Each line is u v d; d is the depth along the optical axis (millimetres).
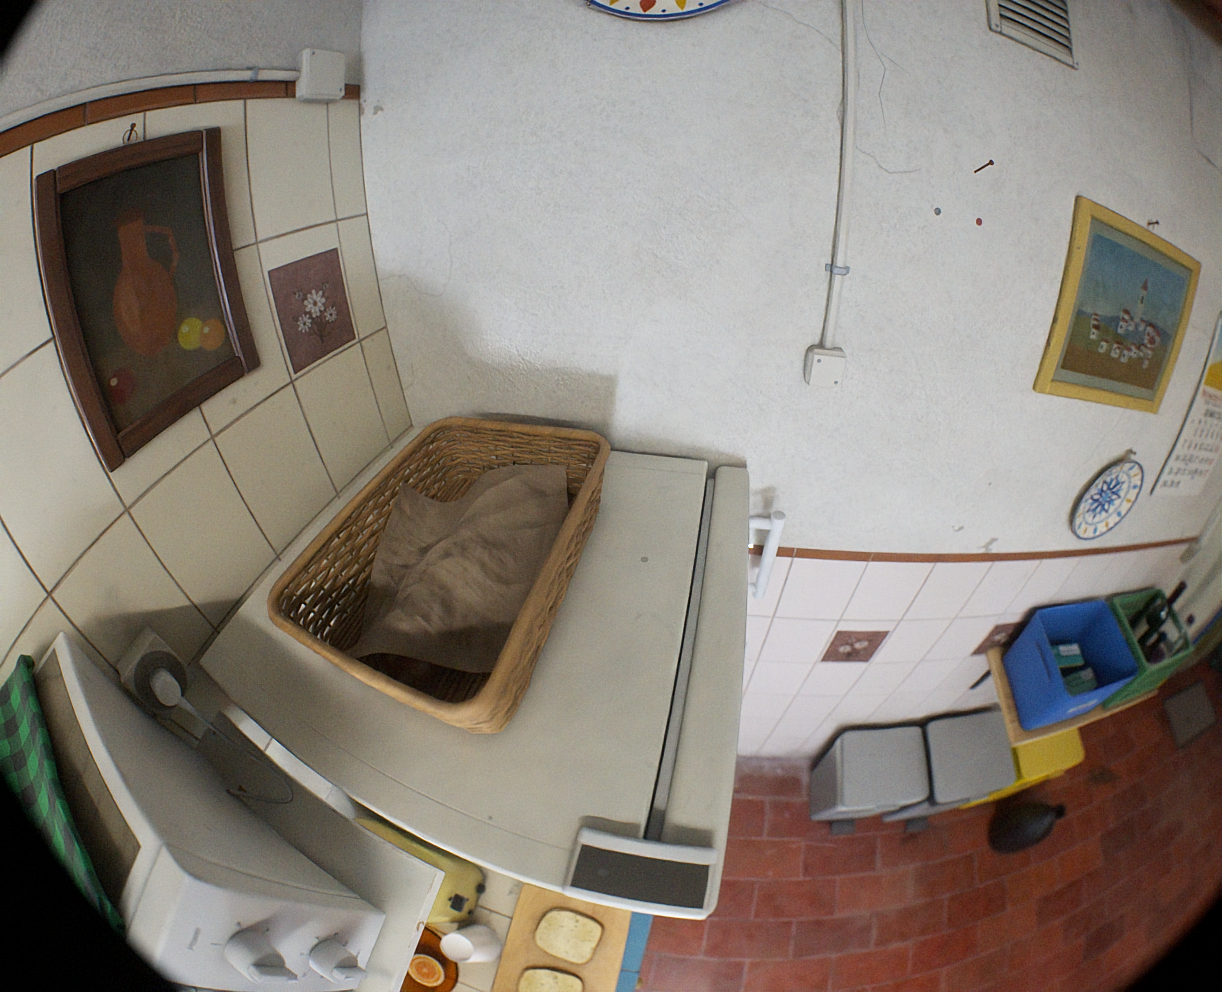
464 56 418
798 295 519
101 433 171
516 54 414
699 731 297
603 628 388
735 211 483
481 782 242
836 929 635
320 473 530
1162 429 442
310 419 506
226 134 262
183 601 266
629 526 516
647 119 443
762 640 894
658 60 402
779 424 615
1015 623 757
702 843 210
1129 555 593
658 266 536
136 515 218
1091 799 646
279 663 289
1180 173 233
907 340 515
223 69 211
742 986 484
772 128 423
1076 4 186
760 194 467
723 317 554
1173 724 637
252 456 402
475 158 495
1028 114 318
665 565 461
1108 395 446
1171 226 286
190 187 237
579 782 252
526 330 615
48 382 102
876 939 548
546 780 251
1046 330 450
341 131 448
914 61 335
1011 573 680
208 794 125
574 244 539
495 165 498
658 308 564
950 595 734
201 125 220
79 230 108
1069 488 557
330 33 340
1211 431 382
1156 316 360
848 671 925
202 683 259
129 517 207
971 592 722
